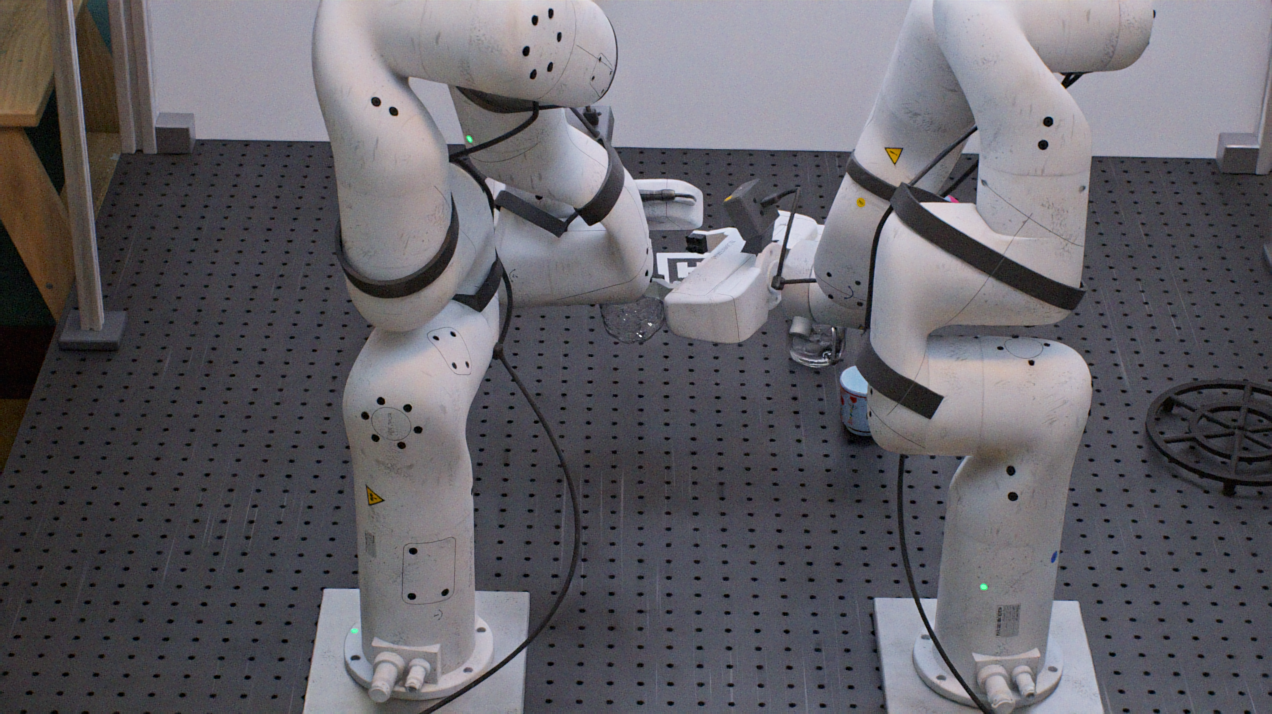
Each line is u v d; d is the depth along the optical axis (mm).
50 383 2588
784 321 2721
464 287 2105
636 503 2434
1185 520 2429
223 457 2483
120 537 2370
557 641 2254
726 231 2518
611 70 2036
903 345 2012
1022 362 2036
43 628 2254
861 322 2380
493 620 2249
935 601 2286
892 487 2465
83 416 2539
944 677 2183
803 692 2202
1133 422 2570
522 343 2672
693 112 3026
